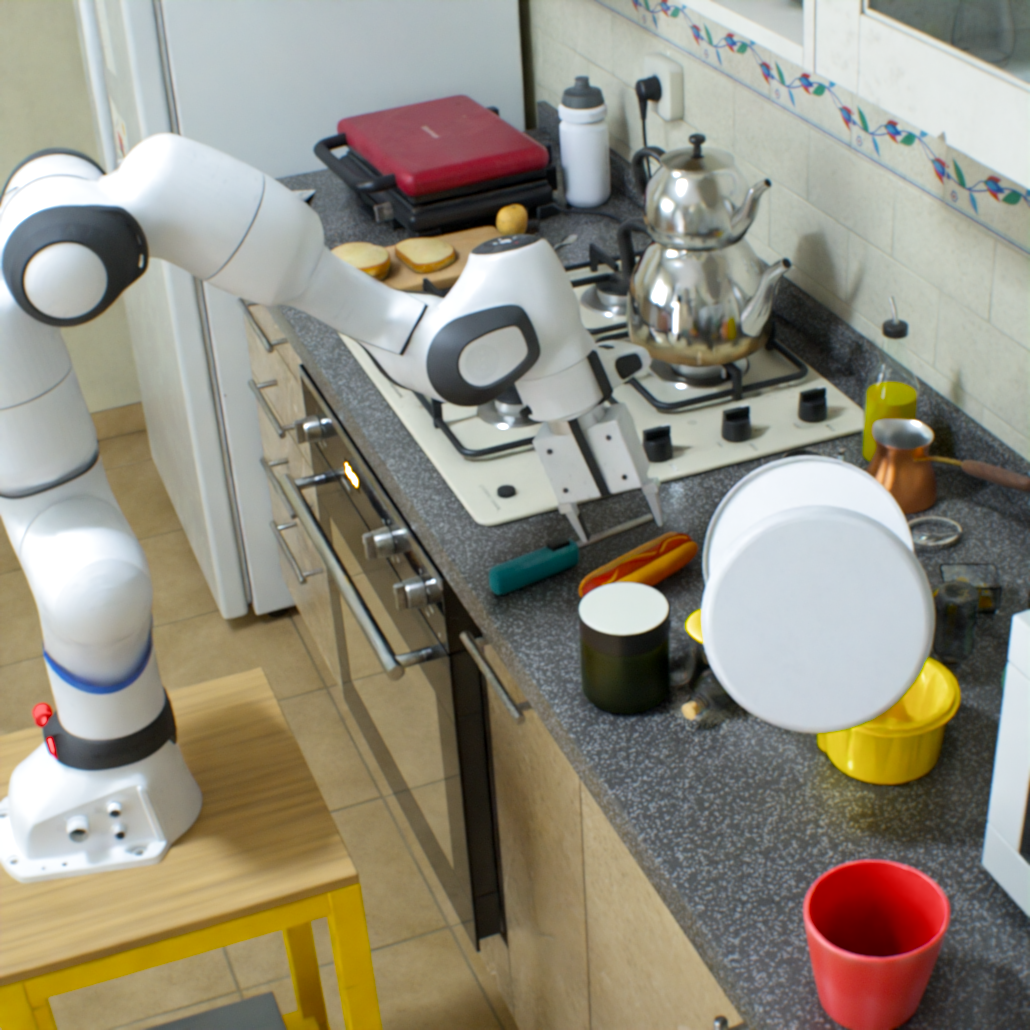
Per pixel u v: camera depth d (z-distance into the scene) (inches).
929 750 60.21
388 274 98.88
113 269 56.98
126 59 110.29
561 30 113.64
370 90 115.60
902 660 54.90
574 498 70.04
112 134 112.12
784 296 91.86
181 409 124.82
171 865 70.30
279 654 130.28
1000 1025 51.00
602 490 69.45
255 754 76.09
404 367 66.62
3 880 70.00
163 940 67.42
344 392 88.45
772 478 65.78
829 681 55.35
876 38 54.24
